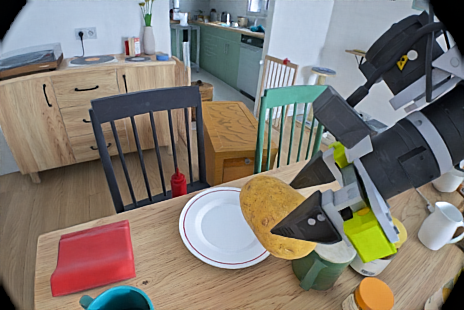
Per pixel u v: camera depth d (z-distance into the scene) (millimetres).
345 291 365
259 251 405
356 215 147
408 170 151
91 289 334
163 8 1650
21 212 1312
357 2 2095
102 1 1431
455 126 137
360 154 181
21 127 1257
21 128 1260
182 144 2160
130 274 352
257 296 354
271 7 2102
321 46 2600
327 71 2447
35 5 1216
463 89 137
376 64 176
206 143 1235
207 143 1199
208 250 400
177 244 422
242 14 3877
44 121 1315
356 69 2321
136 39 1524
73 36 1461
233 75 3531
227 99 3299
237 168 1048
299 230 176
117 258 364
